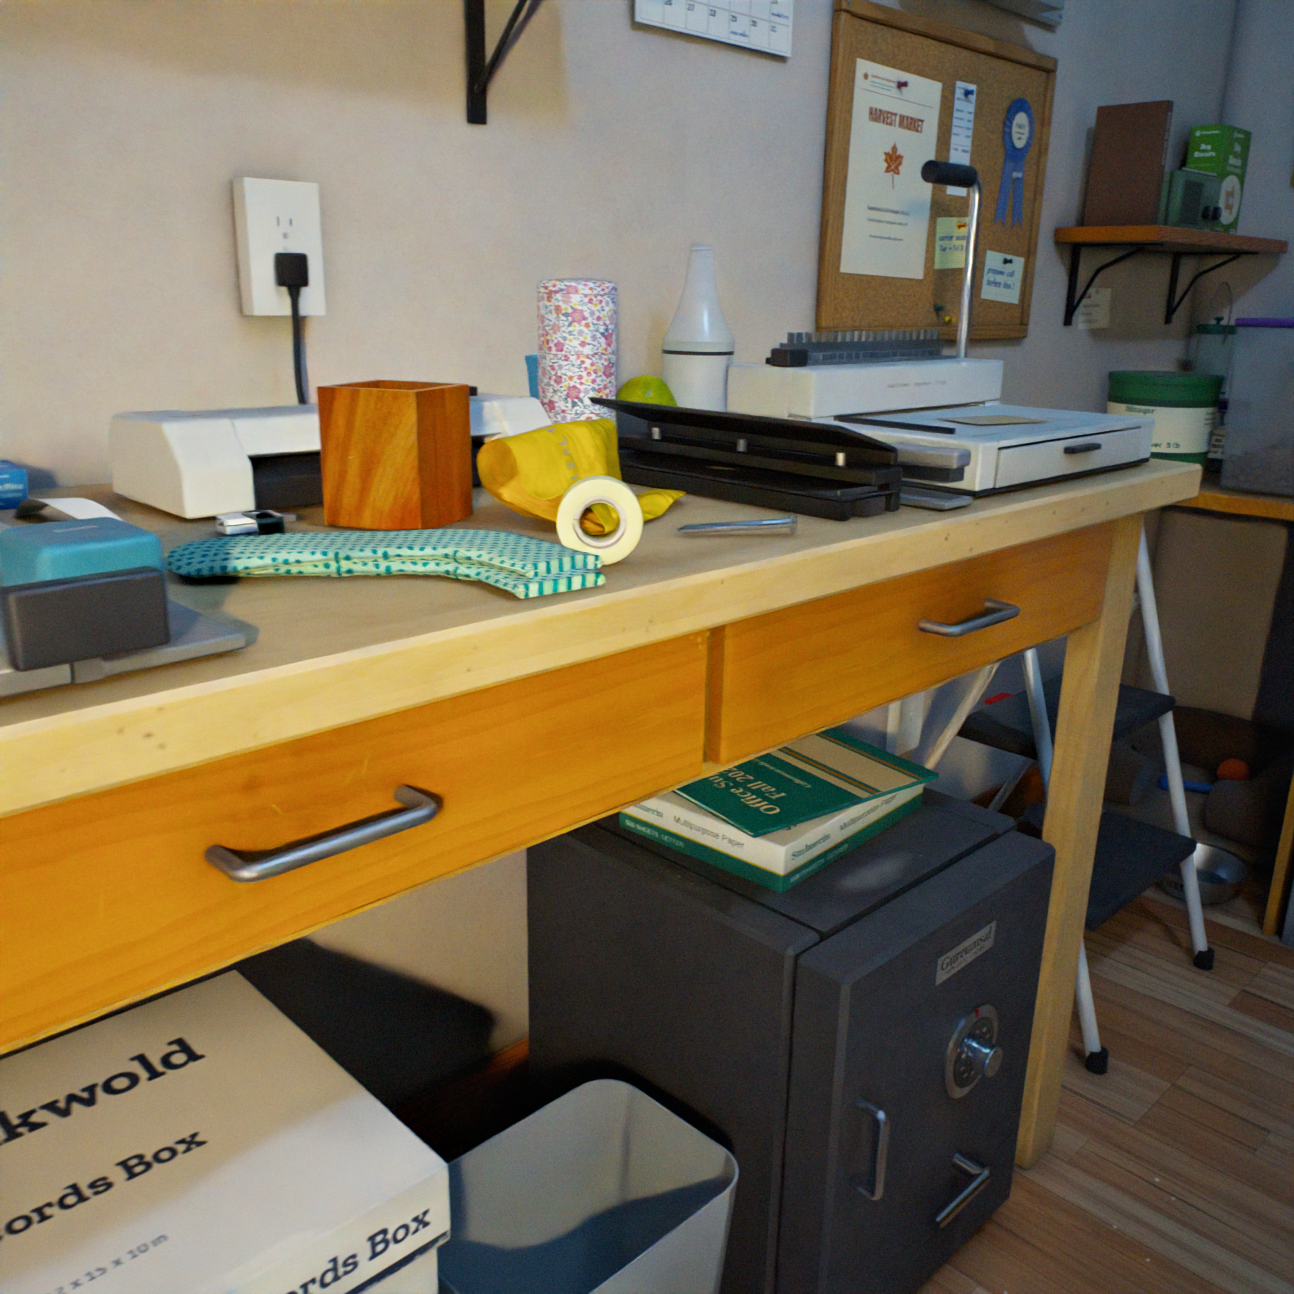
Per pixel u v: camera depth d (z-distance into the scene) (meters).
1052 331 2.188
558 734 0.742
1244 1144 1.567
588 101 1.325
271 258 1.081
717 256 1.525
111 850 0.552
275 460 0.953
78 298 0.998
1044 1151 1.539
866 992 1.058
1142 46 2.185
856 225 1.691
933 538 0.927
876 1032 1.089
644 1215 1.190
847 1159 1.105
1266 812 2.254
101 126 0.980
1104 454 1.184
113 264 1.011
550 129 1.297
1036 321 2.138
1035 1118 1.489
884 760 1.357
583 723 0.756
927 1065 1.183
